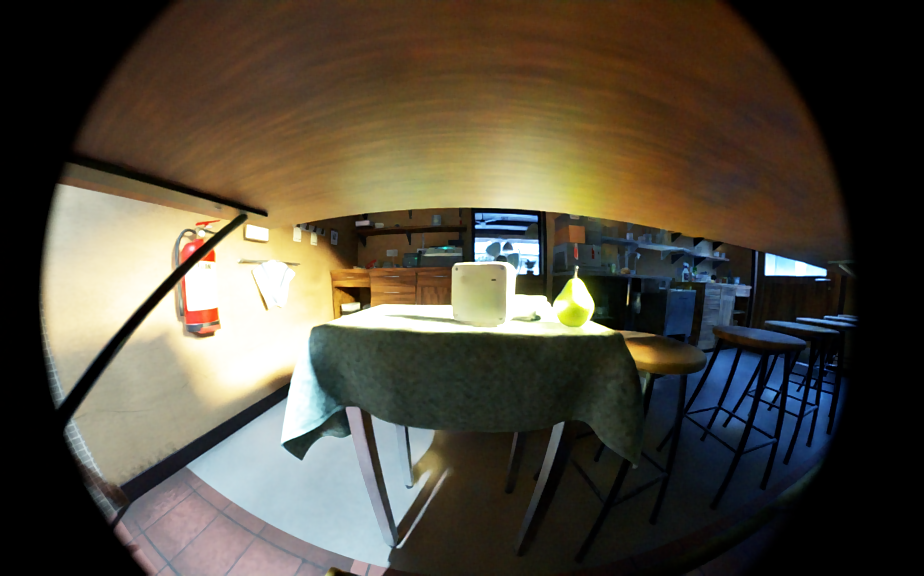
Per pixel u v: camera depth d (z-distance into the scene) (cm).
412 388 26.4
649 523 31.9
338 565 28.8
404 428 56.2
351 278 164.7
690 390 93.7
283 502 42.8
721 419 59.2
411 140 9.3
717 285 132.1
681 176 8.1
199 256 10.6
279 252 107.7
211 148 6.0
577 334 25.5
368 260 216.6
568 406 26.8
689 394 89.9
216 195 10.5
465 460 75.4
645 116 5.2
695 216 12.7
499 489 59.1
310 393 25.1
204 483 36.4
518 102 6.3
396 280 161.6
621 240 172.9
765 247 13.9
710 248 175.1
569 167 10.8
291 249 118.4
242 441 62.7
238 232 76.3
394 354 26.3
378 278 162.7
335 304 171.8
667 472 32.2
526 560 32.2
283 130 6.7
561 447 28.7
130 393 27.3
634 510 38.0
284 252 112.1
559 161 10.4
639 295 167.9
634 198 12.9
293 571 23.8
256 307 91.4
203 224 52.1
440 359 25.9
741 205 8.1
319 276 152.4
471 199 18.2
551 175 12.3
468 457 77.2
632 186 11.2
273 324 104.3
